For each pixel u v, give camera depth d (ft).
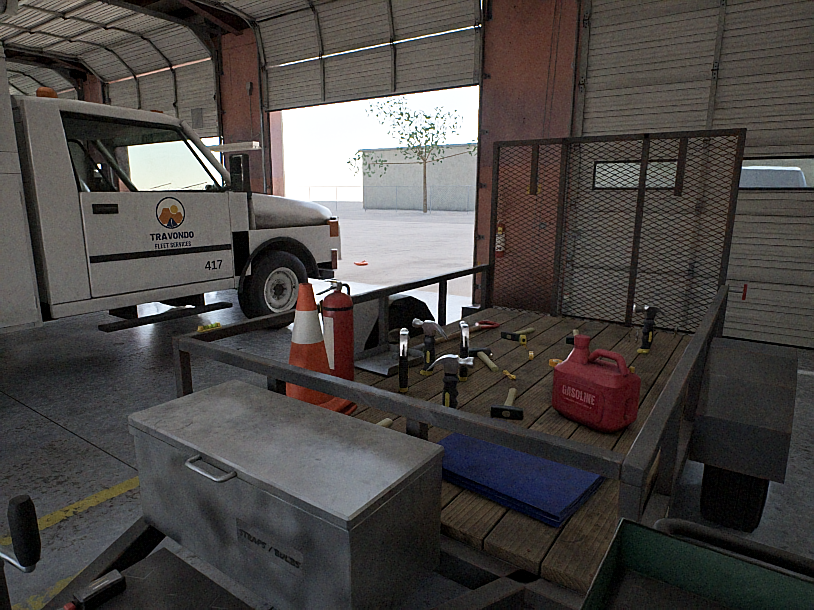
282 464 3.469
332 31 23.161
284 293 17.468
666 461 4.799
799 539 6.777
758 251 15.628
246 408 4.373
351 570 3.002
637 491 3.137
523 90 19.001
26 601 5.674
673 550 2.490
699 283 16.728
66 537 6.754
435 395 6.973
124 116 12.698
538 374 7.782
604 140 10.357
